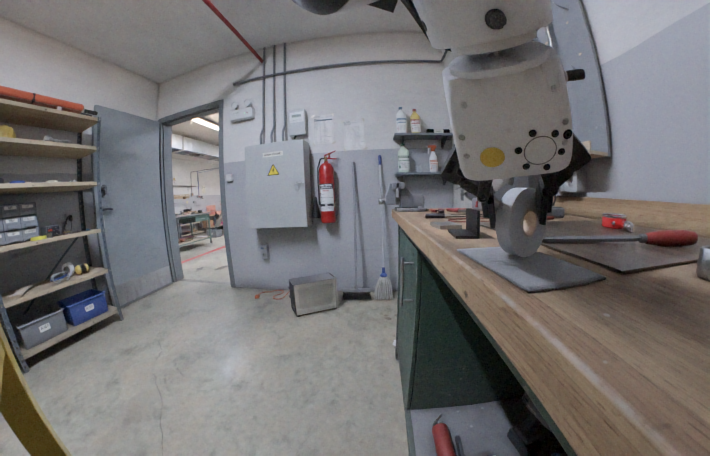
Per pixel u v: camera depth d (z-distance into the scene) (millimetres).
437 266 343
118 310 1665
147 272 2348
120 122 1870
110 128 1757
